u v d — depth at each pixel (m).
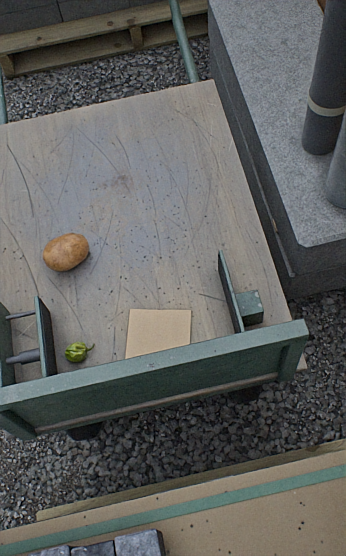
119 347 1.153
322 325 1.585
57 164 1.372
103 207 1.307
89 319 1.186
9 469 1.474
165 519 0.829
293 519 0.816
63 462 1.475
